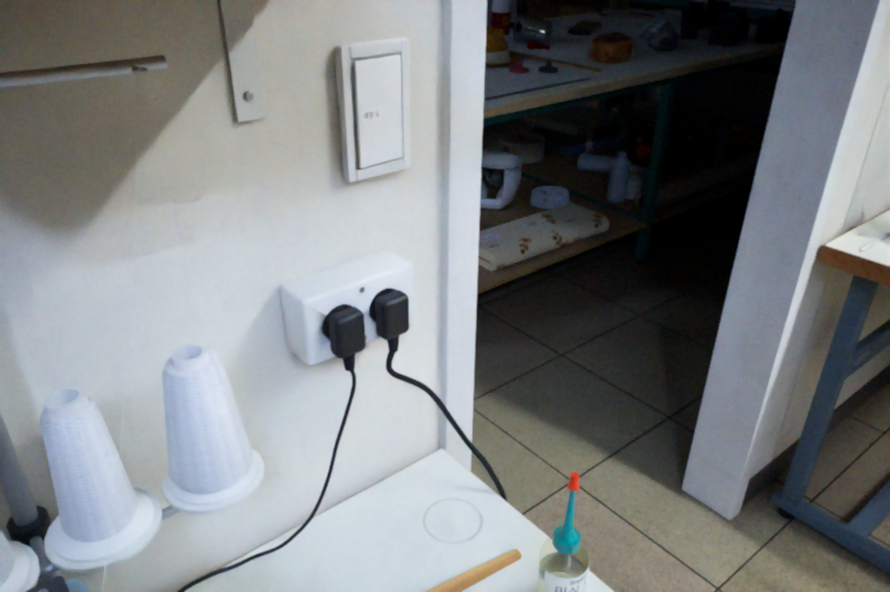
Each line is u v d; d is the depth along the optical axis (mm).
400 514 802
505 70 2575
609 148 3892
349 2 596
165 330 605
